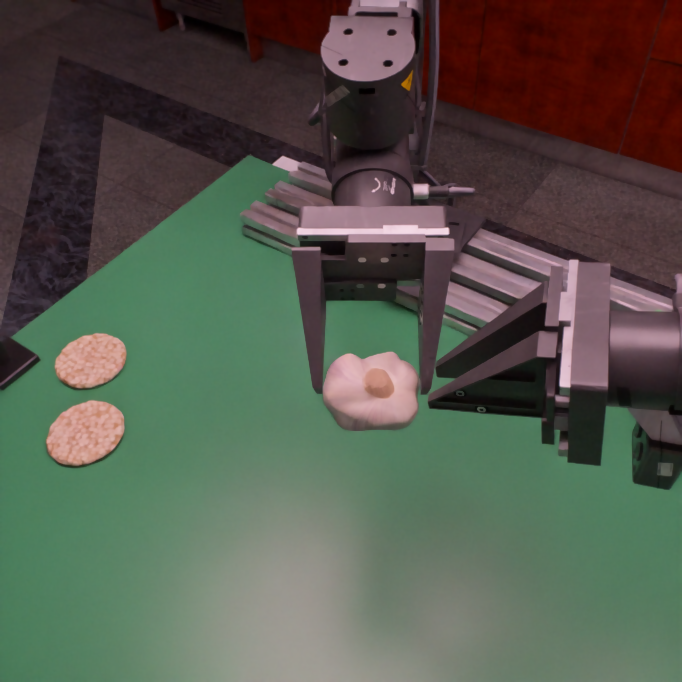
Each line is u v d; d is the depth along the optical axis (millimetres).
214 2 2817
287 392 841
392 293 496
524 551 696
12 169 2422
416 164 822
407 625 653
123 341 908
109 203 2272
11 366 871
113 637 657
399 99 445
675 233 2060
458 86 2301
